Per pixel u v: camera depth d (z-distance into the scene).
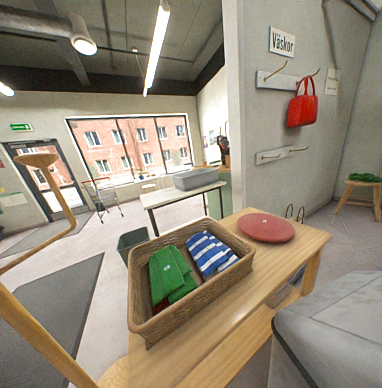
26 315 0.333
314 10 0.889
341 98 1.359
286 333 0.275
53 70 2.706
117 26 2.110
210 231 0.683
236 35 0.679
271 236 0.543
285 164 1.160
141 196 1.155
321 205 1.809
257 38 0.735
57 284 1.305
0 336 0.932
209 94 3.612
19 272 1.603
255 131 0.896
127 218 2.691
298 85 0.904
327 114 1.301
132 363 0.295
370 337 0.178
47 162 0.323
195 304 0.339
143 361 0.295
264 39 0.758
